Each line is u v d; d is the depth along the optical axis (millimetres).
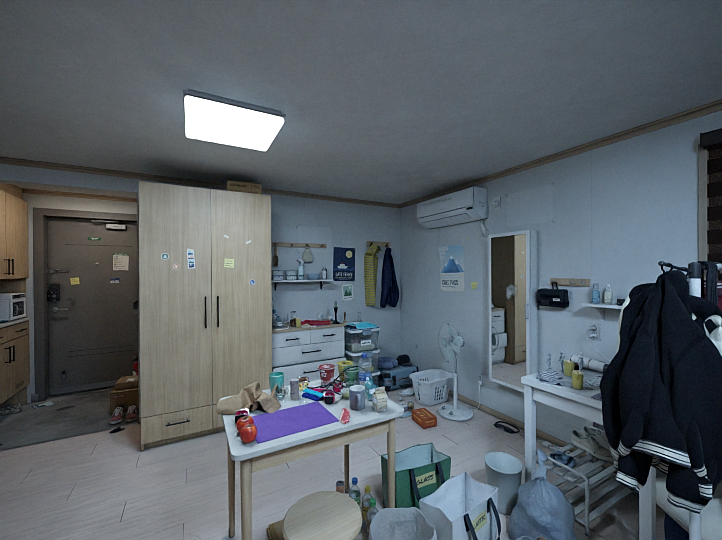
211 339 2678
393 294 4198
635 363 1180
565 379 1850
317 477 2134
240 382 2791
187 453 2427
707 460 1083
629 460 1214
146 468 2244
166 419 2521
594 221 2261
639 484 1209
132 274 3954
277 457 1266
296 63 1380
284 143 2237
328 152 2410
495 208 2984
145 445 2495
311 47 1282
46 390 3514
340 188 3454
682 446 1088
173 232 2544
